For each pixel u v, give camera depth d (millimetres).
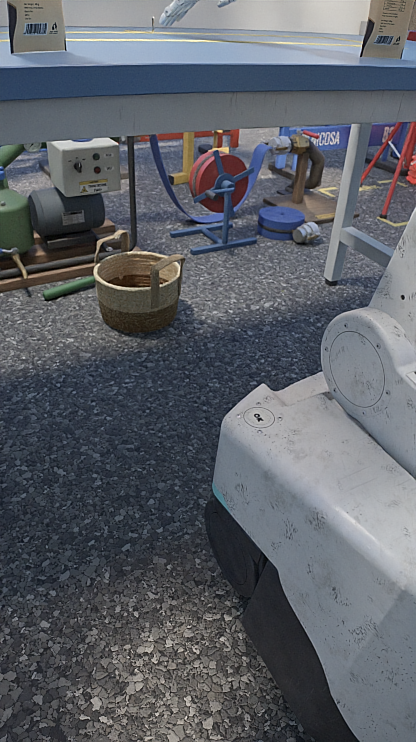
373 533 558
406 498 600
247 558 791
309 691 659
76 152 1638
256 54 691
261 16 1279
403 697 552
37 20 568
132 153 1699
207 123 618
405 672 543
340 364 718
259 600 733
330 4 1340
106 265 1611
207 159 1906
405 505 591
